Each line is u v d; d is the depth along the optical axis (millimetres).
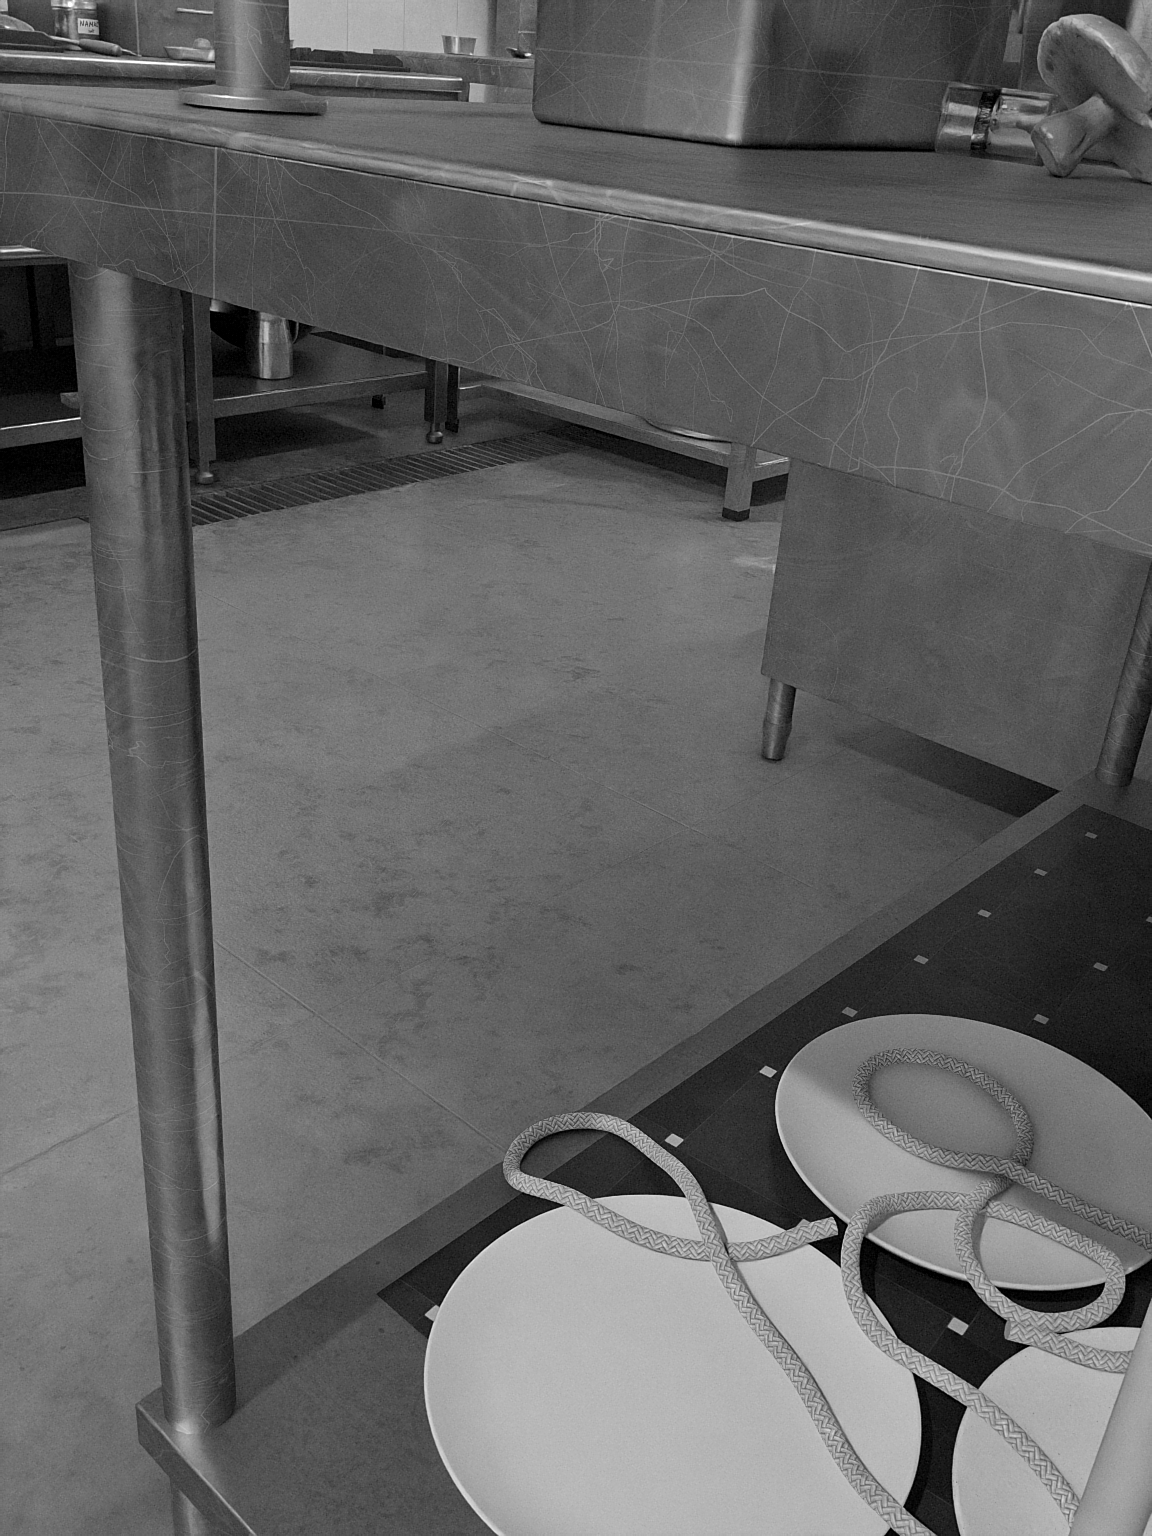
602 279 305
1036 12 627
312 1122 1296
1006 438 253
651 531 2975
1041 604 1666
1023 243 253
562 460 3434
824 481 1820
